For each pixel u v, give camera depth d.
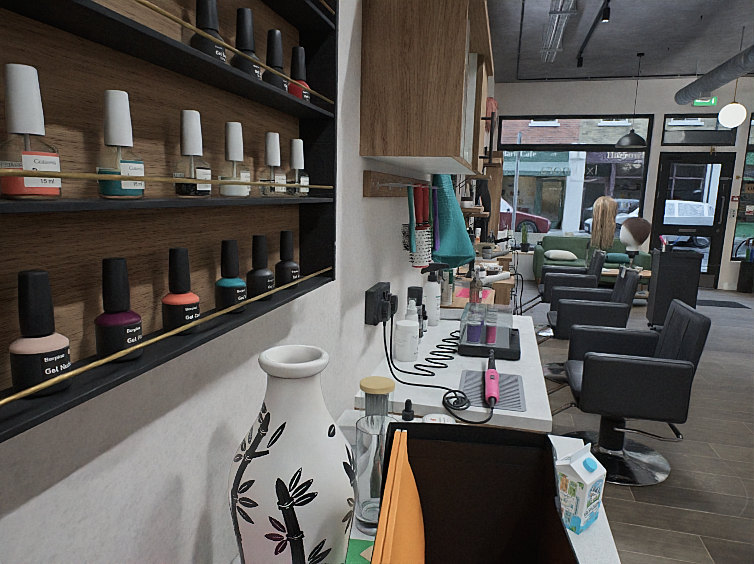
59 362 0.337
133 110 0.448
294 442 0.543
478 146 1.731
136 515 0.495
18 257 0.351
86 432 0.427
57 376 0.337
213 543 0.639
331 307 1.027
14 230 0.346
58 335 0.344
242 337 0.677
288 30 0.739
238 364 0.671
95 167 0.411
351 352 1.190
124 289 0.401
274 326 0.771
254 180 0.670
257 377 0.727
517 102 8.543
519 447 0.486
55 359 0.334
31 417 0.306
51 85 0.367
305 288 0.729
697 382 4.000
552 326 3.851
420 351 1.607
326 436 0.562
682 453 2.875
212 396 0.614
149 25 0.460
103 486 0.449
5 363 0.347
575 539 0.742
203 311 0.574
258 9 0.650
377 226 1.353
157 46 0.408
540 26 5.648
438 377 1.383
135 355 0.408
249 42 0.565
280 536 0.531
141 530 0.503
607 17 4.785
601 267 4.943
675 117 8.117
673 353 2.605
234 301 0.565
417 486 0.504
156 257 0.490
